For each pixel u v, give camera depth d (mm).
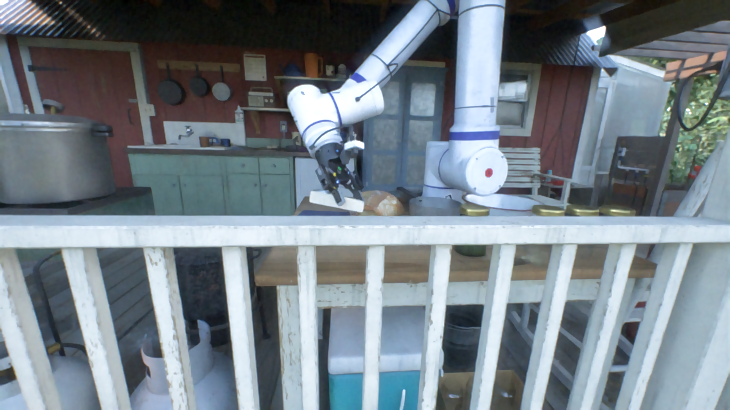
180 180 2558
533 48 3274
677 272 631
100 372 564
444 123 3293
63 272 2137
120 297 1846
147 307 1746
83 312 531
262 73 2994
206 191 2602
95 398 937
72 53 2787
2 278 502
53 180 977
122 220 510
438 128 2922
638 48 3159
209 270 1077
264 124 3119
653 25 2677
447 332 1302
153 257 517
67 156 992
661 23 2610
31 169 943
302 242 515
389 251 764
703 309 662
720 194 633
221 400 850
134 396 823
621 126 4579
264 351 1422
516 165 3212
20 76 2808
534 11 3276
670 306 653
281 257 708
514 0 2773
